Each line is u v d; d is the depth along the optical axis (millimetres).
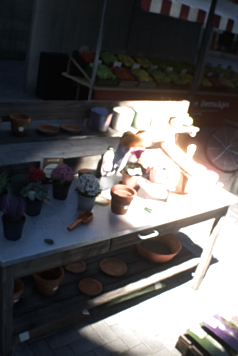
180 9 4722
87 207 1992
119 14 8093
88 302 2218
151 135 1996
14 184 1965
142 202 2239
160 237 2947
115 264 2603
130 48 8727
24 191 1815
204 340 2167
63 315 2079
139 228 1992
